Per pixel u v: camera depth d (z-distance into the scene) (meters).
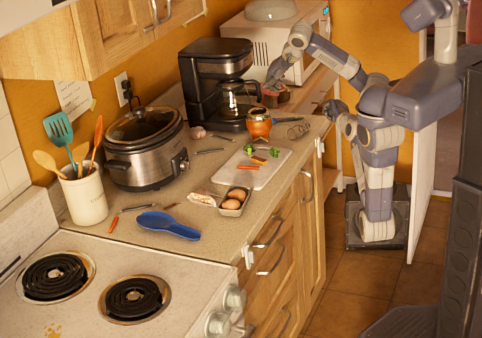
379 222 1.585
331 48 1.756
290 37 1.737
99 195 1.722
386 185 1.528
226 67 2.020
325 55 1.753
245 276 1.724
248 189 1.770
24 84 1.636
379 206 1.559
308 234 2.274
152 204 1.794
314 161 2.219
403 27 2.791
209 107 2.206
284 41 2.503
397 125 1.430
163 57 2.292
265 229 1.827
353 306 2.579
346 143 3.271
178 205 1.783
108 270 1.548
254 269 1.784
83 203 1.699
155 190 1.868
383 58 2.922
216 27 2.659
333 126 3.252
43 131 1.736
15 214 1.569
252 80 2.148
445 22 1.398
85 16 1.344
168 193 1.850
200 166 1.975
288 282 2.106
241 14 2.735
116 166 1.772
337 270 2.807
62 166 1.837
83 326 1.368
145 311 1.375
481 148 1.406
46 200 1.679
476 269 1.561
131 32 1.521
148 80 2.219
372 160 1.481
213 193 1.819
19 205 1.601
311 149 2.033
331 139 3.300
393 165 1.502
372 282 2.698
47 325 1.381
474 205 1.477
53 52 1.408
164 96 2.298
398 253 2.854
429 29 4.353
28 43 1.428
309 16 2.593
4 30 0.963
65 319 1.395
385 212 1.569
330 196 3.369
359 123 1.442
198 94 2.129
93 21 1.373
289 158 1.952
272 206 1.752
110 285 1.488
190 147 2.103
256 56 2.599
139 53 2.141
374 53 2.929
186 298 1.420
